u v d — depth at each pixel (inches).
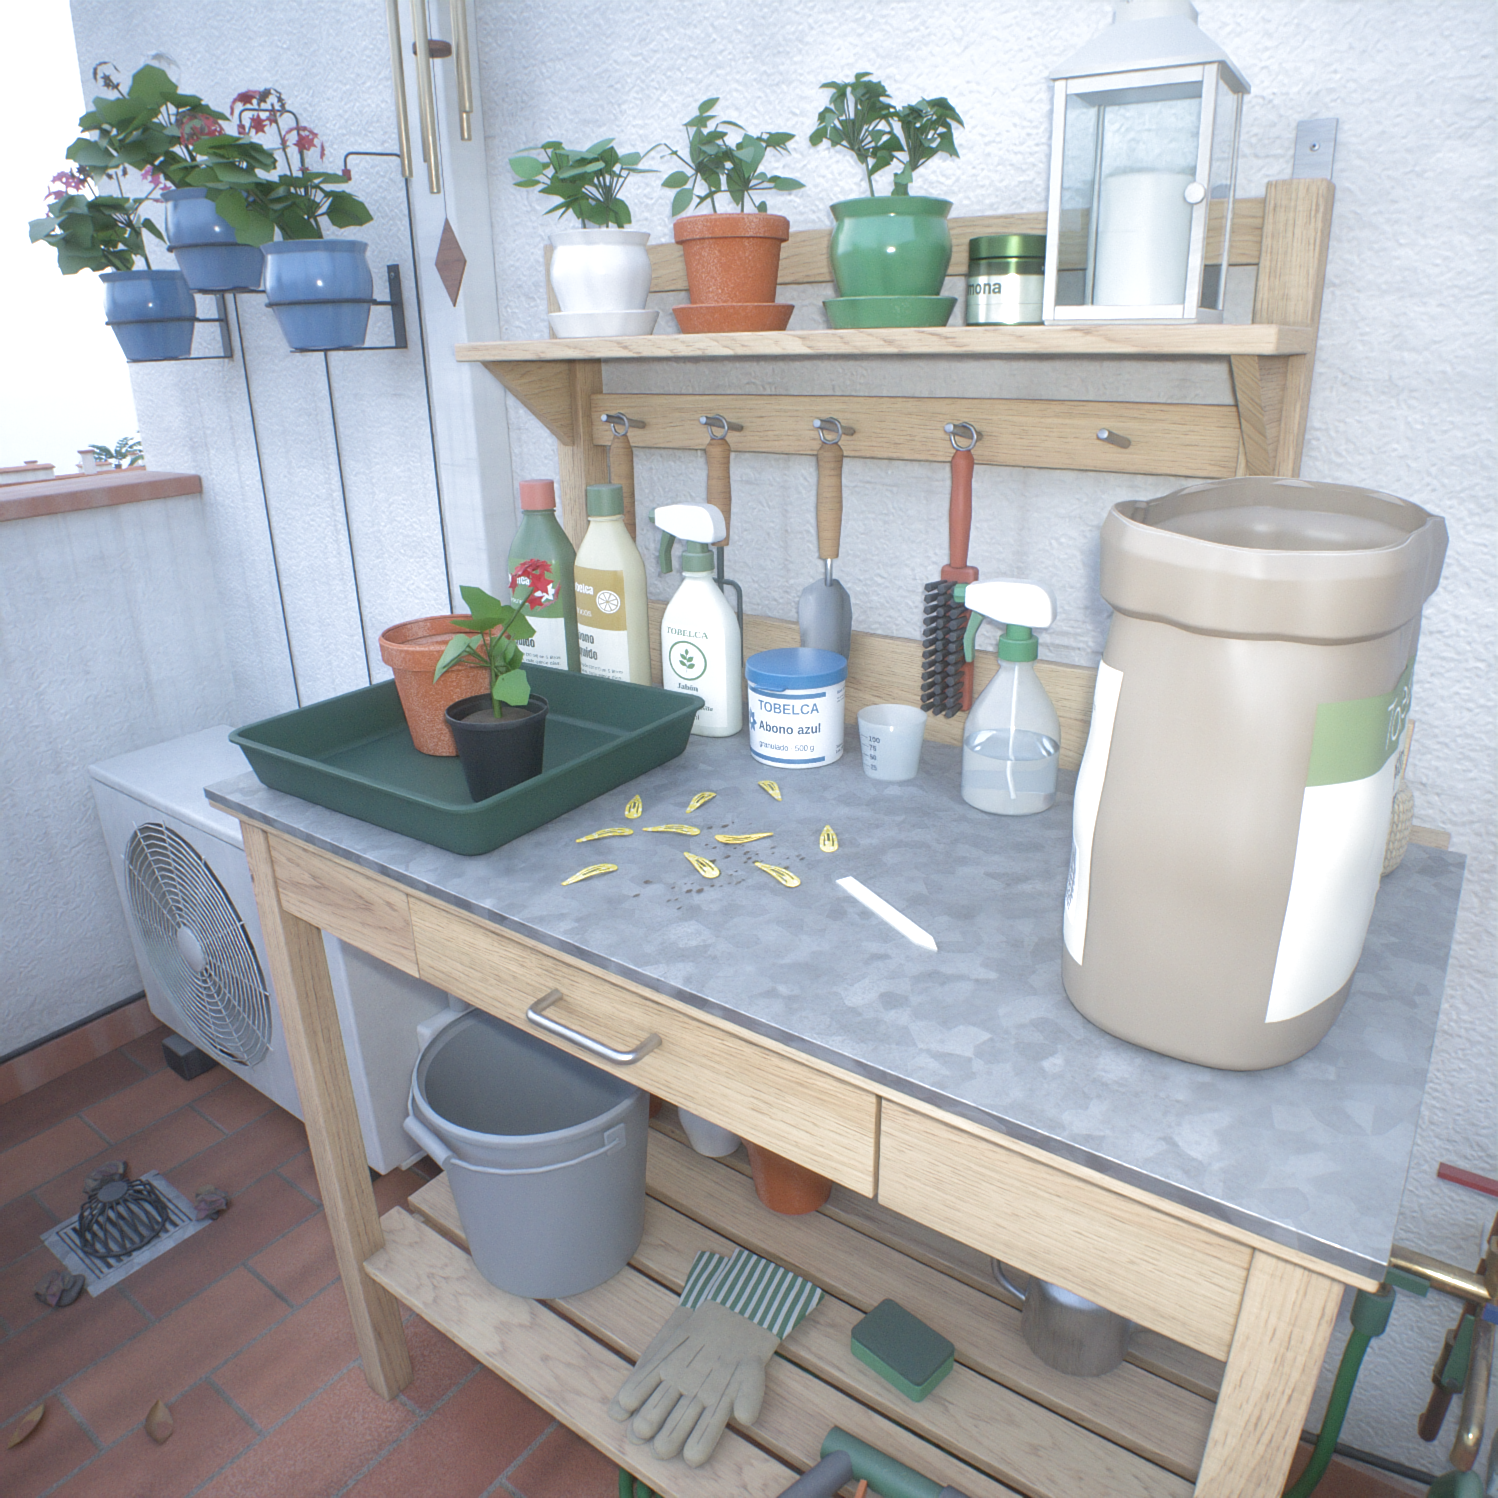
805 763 41.05
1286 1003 22.42
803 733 40.59
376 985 59.88
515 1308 46.46
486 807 33.23
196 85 63.80
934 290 35.22
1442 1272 35.38
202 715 81.14
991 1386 42.30
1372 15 29.91
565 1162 42.49
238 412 71.30
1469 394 31.51
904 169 33.47
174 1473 48.13
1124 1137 21.74
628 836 35.86
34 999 74.52
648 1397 41.53
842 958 28.50
